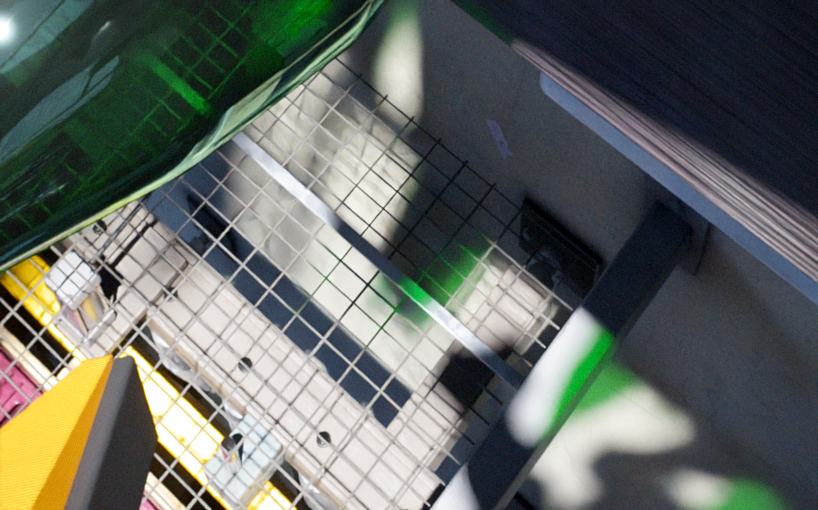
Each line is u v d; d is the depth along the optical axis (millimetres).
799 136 466
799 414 1936
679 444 2270
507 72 1915
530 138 1985
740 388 2008
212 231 3334
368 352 3119
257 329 2059
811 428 1937
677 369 2110
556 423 1714
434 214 2388
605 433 2456
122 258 2092
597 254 2060
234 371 2031
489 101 2002
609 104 535
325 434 1977
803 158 472
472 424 2926
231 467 1941
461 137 2135
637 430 2352
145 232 2110
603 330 1750
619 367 2248
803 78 446
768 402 1976
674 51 485
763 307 1828
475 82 1996
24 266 2181
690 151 516
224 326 2062
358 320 3029
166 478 2481
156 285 2071
